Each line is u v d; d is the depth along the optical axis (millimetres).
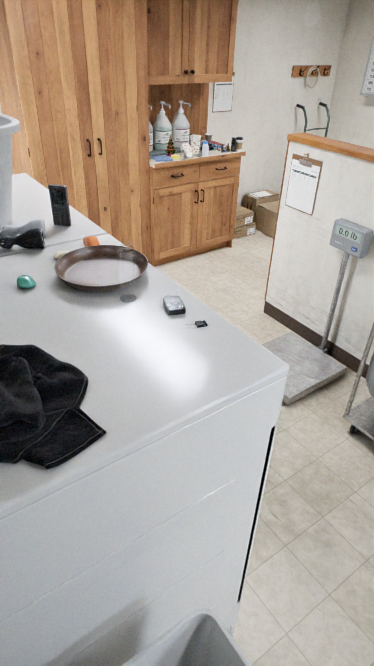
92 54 2769
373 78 4353
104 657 876
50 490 548
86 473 573
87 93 2862
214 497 817
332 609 1617
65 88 2772
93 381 700
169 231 3747
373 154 2246
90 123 2965
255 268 3929
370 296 2505
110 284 953
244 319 3227
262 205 4556
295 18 4059
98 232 1206
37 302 893
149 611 892
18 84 2614
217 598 1097
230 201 3986
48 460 557
